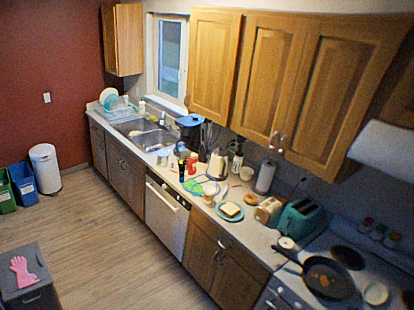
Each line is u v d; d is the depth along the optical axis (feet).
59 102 10.685
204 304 6.940
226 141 7.427
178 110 8.942
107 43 9.550
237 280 5.581
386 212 4.243
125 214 10.132
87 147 12.384
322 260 4.359
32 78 9.690
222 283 6.153
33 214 10.276
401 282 4.030
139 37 9.280
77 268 8.157
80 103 11.165
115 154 9.667
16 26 8.540
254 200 5.878
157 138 9.480
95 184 11.760
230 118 5.735
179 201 6.828
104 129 9.678
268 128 4.879
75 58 10.130
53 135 11.249
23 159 11.069
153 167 7.370
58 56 9.771
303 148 4.326
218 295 6.440
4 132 10.122
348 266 4.339
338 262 4.418
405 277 4.100
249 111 5.148
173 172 7.136
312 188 5.430
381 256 4.323
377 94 3.182
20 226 9.739
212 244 6.063
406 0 3.363
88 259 8.443
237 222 5.501
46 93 10.221
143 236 9.182
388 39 2.896
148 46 9.374
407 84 2.870
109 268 8.130
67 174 12.474
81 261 8.382
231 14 4.736
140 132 9.952
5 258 6.283
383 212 4.283
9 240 9.160
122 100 10.774
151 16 8.851
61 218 10.059
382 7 3.563
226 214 5.617
